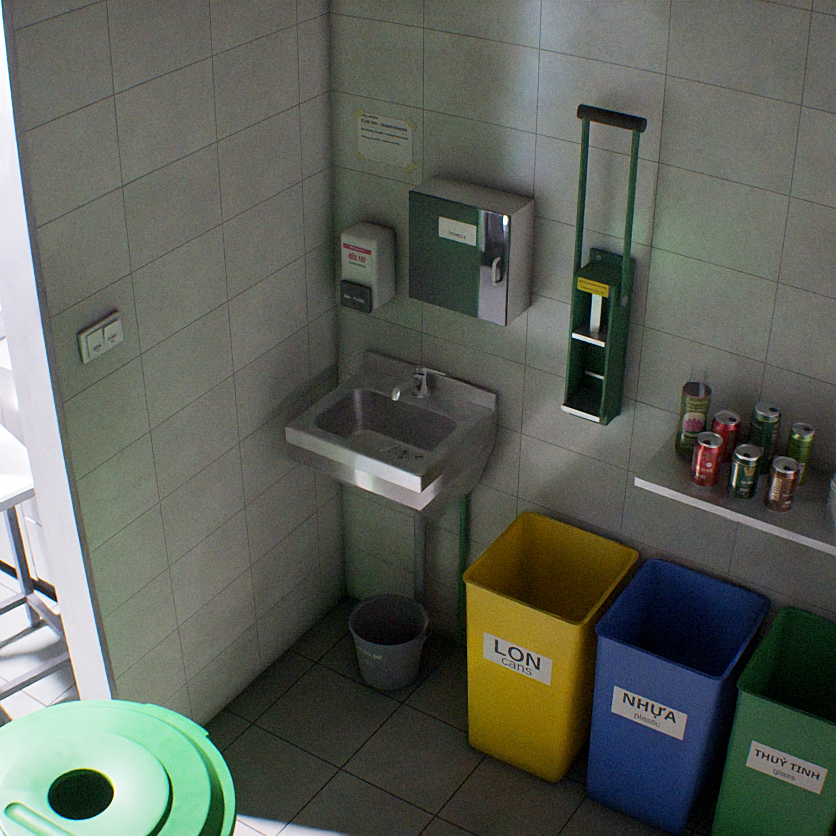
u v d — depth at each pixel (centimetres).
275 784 326.4
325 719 347.2
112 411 274.4
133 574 297.6
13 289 247.3
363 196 317.0
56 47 227.5
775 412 268.4
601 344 284.8
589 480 318.4
